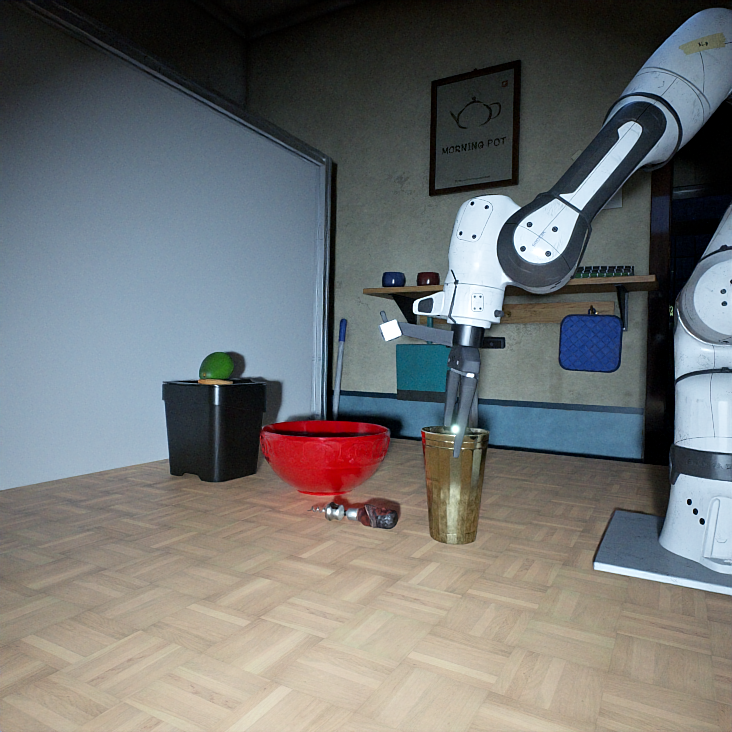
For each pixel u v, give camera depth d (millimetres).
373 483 1158
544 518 930
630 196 1827
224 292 1535
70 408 1153
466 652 503
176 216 1383
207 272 1478
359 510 870
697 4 1735
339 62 2394
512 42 2022
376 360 2300
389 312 2270
